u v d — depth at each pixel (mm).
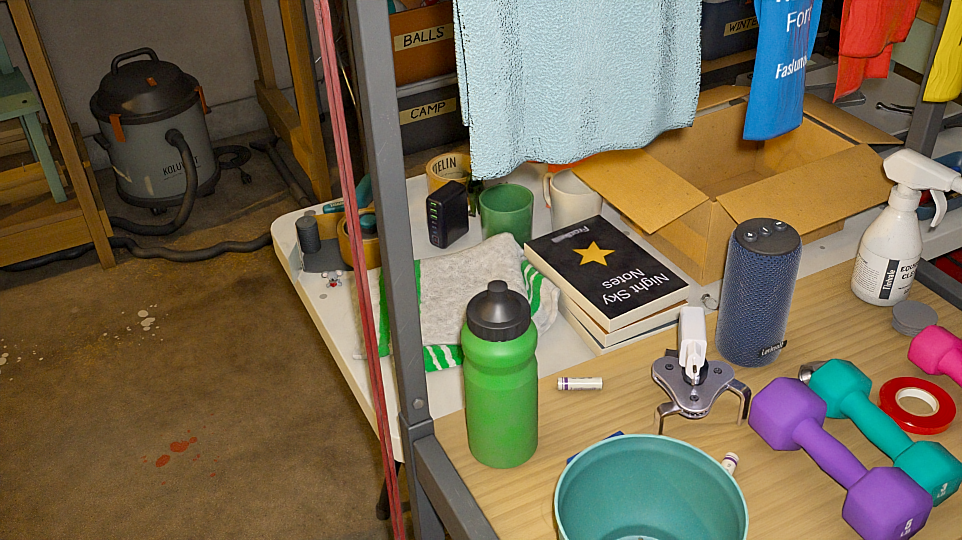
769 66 827
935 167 1029
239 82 3184
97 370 2318
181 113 2700
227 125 3227
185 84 2731
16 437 2147
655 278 1225
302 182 2991
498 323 855
